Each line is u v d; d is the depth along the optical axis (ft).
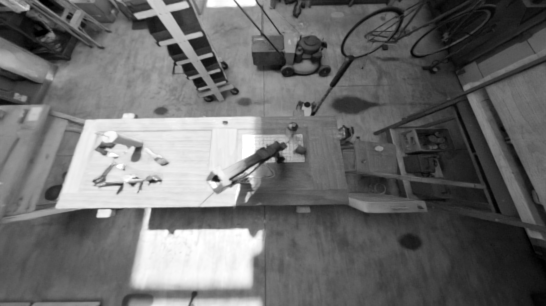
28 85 6.174
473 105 2.736
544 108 2.026
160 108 6.018
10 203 2.716
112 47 6.938
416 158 4.105
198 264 4.519
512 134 2.300
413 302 4.208
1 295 4.360
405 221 4.781
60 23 5.965
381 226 4.749
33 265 4.560
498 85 2.430
